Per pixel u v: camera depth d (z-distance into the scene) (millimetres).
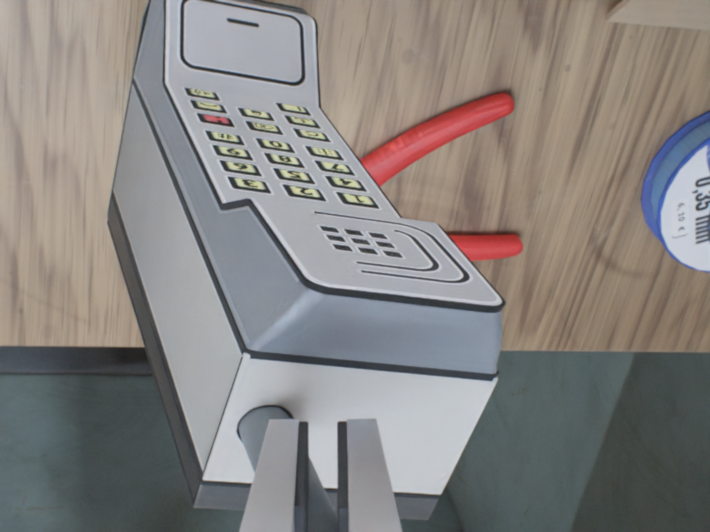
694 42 607
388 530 217
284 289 276
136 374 1582
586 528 1149
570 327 694
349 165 389
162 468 1449
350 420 256
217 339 302
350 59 574
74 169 577
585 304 687
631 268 679
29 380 1540
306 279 267
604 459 1118
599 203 650
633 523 1065
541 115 613
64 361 1573
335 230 302
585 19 588
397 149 595
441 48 581
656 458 1031
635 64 607
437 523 1449
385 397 294
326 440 299
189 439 316
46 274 605
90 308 621
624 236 666
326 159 389
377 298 269
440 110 599
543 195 640
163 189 387
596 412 1135
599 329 699
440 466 313
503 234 649
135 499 1399
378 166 597
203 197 348
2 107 553
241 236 309
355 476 235
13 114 555
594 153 632
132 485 1417
